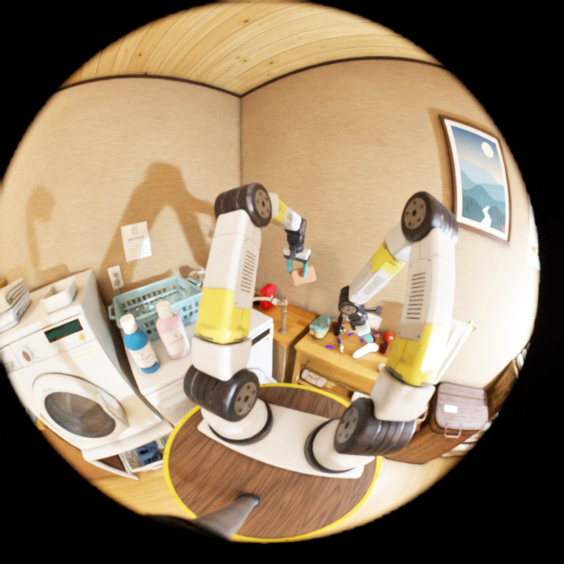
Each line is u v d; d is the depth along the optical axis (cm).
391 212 61.7
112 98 31.6
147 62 24.2
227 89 78.3
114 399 34.4
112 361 38.5
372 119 48.9
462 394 29.2
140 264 81.5
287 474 19.9
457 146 23.9
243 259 31.2
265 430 28.8
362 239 75.5
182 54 29.1
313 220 90.8
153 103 52.5
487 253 28.4
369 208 68.5
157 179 76.0
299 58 42.3
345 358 66.3
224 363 25.6
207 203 104.2
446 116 19.0
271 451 24.7
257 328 69.2
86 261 56.6
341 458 15.9
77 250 51.5
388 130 46.6
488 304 29.1
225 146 99.8
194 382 26.6
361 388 57.8
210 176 99.8
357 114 52.3
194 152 86.1
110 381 35.1
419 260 20.8
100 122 35.8
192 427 32.5
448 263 16.8
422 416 37.7
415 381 13.8
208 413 28.0
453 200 36.8
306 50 33.6
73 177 38.7
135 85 36.2
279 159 91.9
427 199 18.6
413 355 16.1
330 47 26.5
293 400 43.3
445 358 44.5
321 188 81.7
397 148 48.0
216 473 19.5
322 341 79.0
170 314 47.2
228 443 26.2
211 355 26.3
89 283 46.3
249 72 59.2
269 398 44.6
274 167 96.1
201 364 27.3
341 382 59.9
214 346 26.3
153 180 74.5
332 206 81.1
